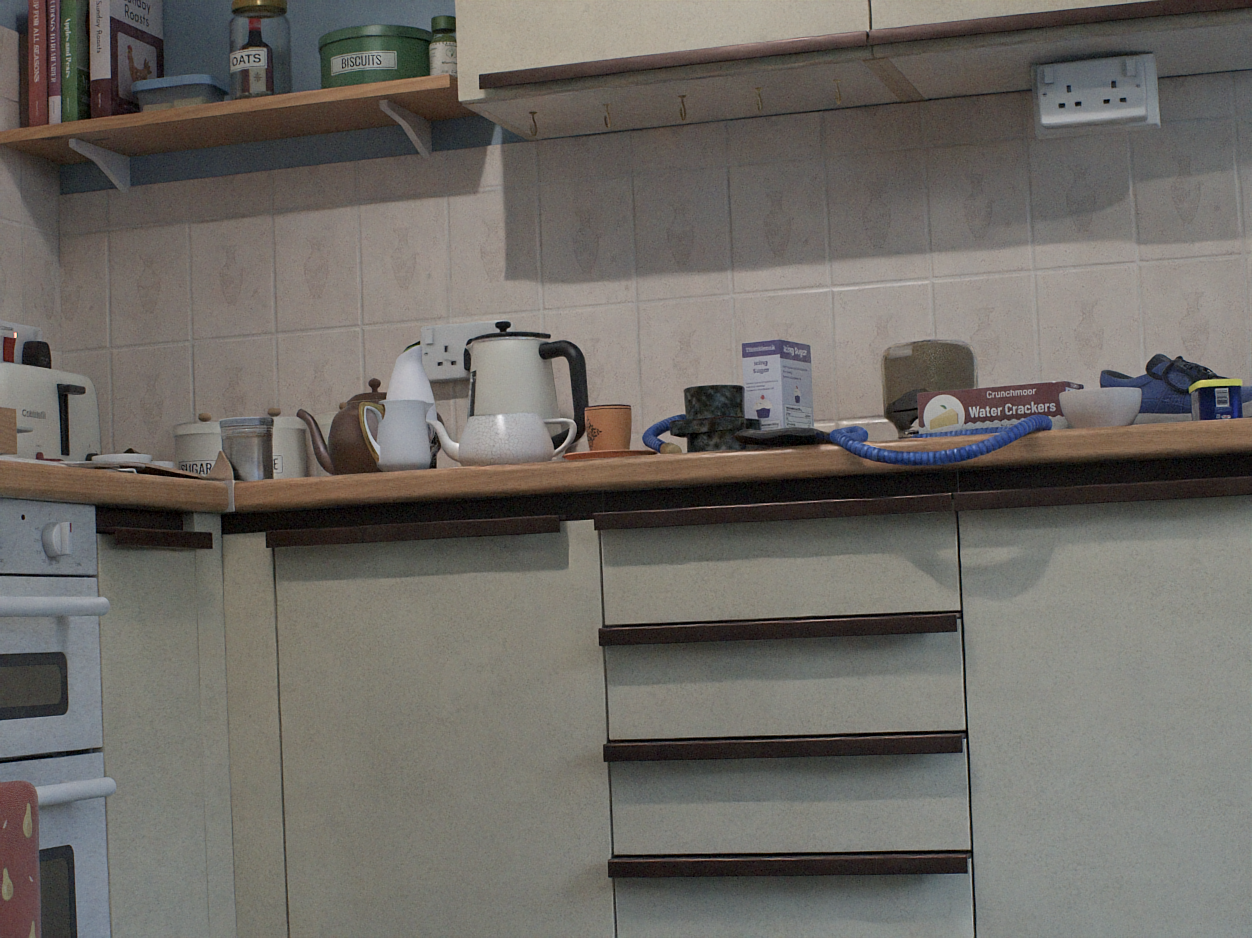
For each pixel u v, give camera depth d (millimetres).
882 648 2878
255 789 3124
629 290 3612
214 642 3116
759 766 2919
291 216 3790
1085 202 3407
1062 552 2817
